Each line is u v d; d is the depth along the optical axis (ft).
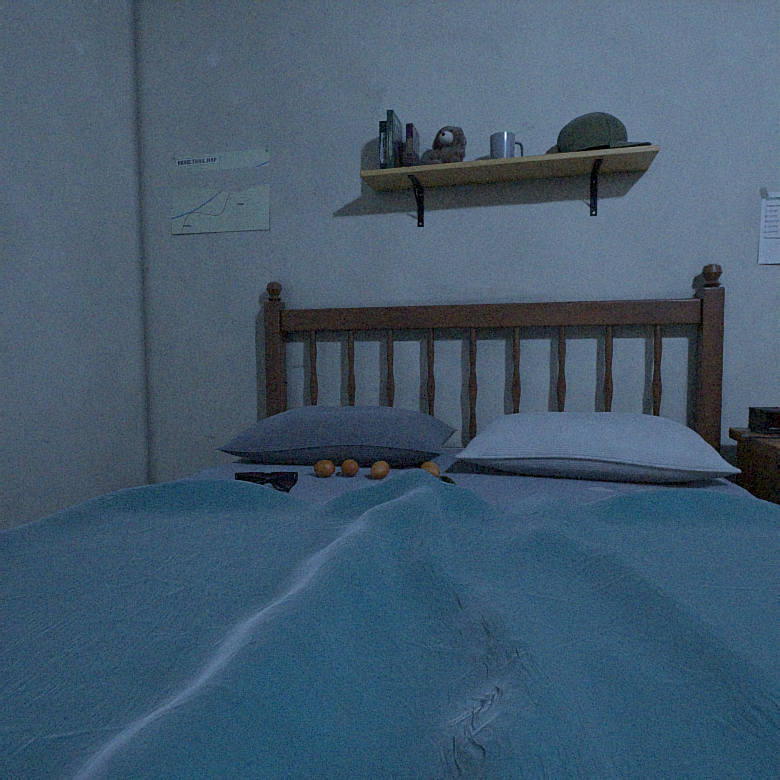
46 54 5.972
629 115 5.900
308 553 2.845
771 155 5.602
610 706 1.597
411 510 2.963
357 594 2.107
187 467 7.499
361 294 6.750
